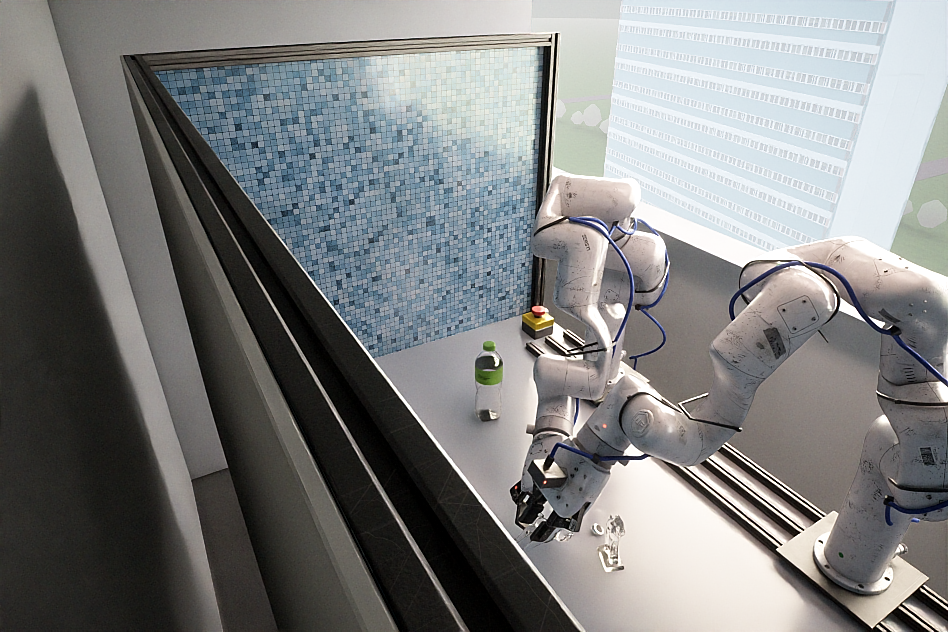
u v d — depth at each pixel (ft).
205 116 3.878
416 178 4.845
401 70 4.404
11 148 2.286
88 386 2.610
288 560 0.801
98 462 2.379
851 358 5.056
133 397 4.168
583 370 3.645
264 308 0.703
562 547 3.574
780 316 2.464
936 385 2.548
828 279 2.455
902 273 2.352
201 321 1.519
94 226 4.576
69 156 4.111
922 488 2.575
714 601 3.243
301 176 4.367
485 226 5.396
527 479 3.520
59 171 3.441
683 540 3.610
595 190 3.677
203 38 6.053
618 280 4.428
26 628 1.192
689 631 3.091
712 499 3.865
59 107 4.241
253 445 0.844
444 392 4.946
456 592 0.397
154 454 4.505
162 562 3.352
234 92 3.904
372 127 4.479
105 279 4.387
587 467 3.003
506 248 5.627
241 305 0.715
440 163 4.897
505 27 7.647
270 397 0.551
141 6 5.677
